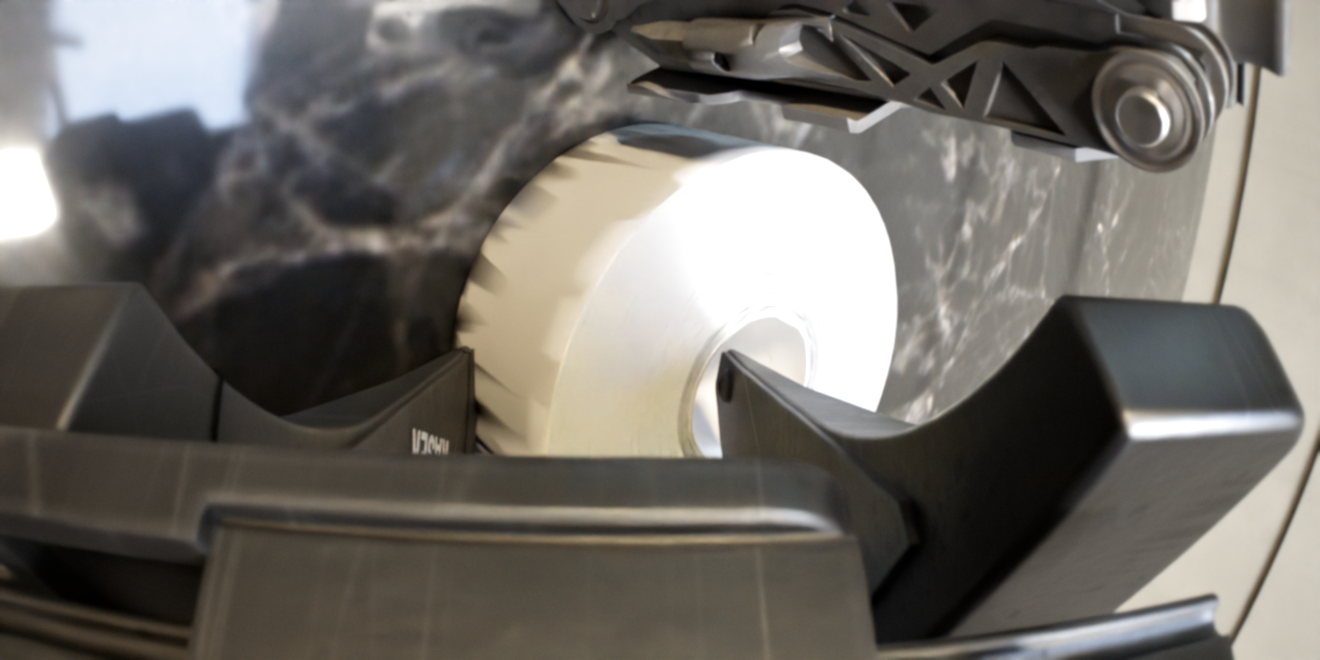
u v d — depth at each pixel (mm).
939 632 61
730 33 110
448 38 138
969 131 248
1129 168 361
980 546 54
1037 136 88
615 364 136
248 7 114
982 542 54
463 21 138
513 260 147
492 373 147
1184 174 440
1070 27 71
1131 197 374
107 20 100
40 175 101
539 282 139
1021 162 278
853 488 80
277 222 130
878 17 92
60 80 98
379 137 137
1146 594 671
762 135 192
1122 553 50
